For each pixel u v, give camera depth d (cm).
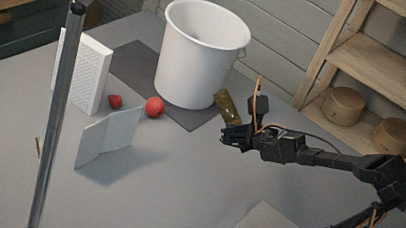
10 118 160.1
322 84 251.7
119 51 201.3
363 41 230.7
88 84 166.0
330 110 230.4
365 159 118.8
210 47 169.3
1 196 138.6
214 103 194.2
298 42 255.6
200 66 175.5
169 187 157.8
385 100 241.8
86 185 149.4
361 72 209.5
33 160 150.6
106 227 140.9
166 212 150.5
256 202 163.6
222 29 193.0
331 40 209.6
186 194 157.7
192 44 171.3
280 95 270.6
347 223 123.9
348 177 185.4
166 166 163.9
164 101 186.7
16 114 162.0
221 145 178.6
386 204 115.5
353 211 173.2
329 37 209.6
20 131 157.3
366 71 211.3
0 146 150.9
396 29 228.9
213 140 179.3
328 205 171.9
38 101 169.0
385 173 112.5
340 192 178.3
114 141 160.1
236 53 178.1
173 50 176.6
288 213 164.0
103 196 148.2
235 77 211.5
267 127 137.1
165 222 147.7
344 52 217.9
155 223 146.5
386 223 173.4
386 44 233.3
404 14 191.5
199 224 150.7
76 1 93.8
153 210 149.7
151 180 157.8
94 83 164.6
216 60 174.7
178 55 176.0
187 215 151.9
